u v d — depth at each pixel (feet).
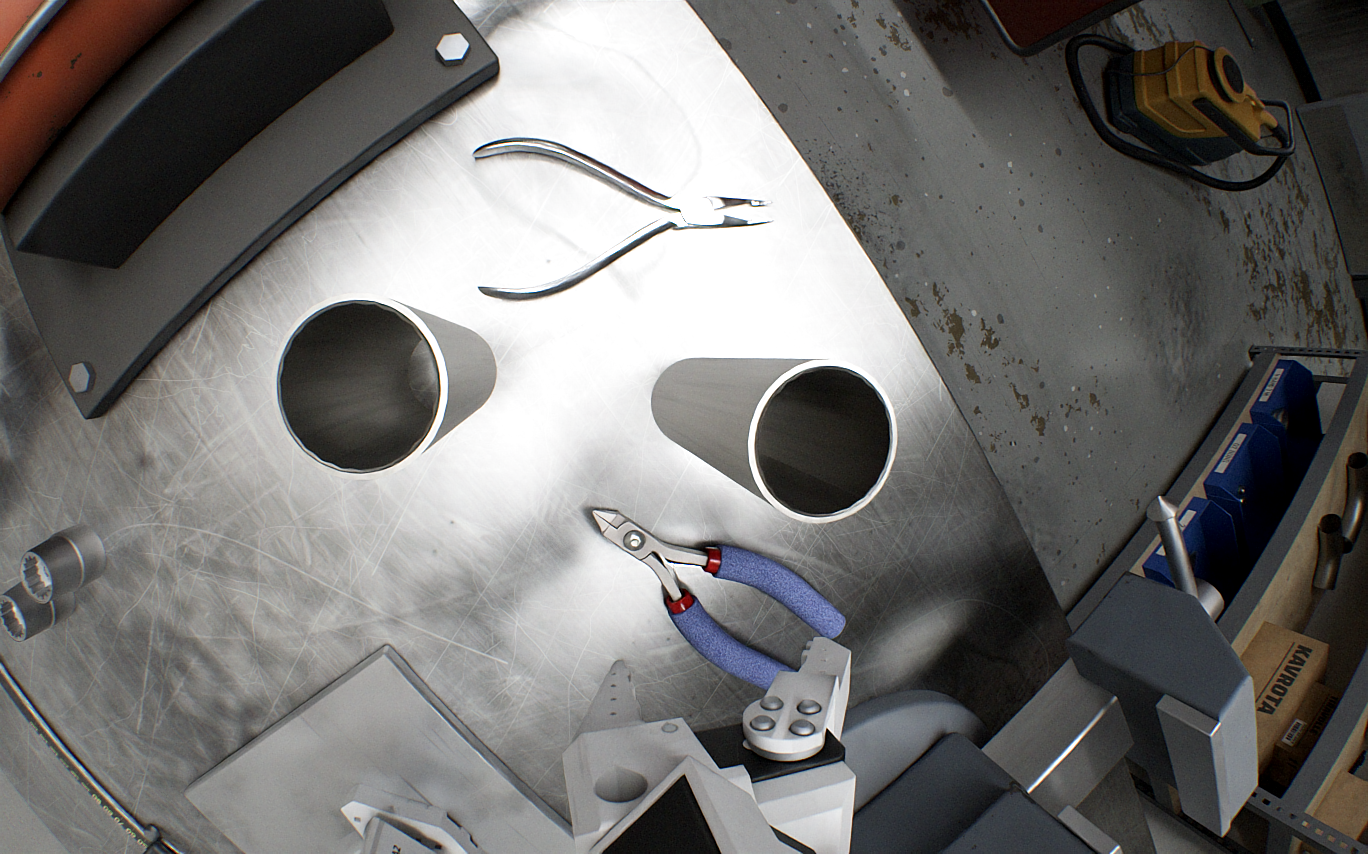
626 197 0.889
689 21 0.880
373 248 0.804
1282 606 3.677
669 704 0.990
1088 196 4.700
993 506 1.117
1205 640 0.744
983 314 4.498
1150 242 4.965
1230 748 0.653
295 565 0.816
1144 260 4.956
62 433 0.684
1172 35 4.932
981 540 1.118
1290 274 5.839
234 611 0.794
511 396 0.878
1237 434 5.029
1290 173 5.770
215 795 0.767
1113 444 5.033
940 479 1.077
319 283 0.789
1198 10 5.068
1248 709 0.651
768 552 1.005
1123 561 4.880
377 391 0.666
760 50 3.853
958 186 4.339
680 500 0.958
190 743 0.780
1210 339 5.351
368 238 0.801
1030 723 0.969
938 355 4.424
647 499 0.945
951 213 4.343
